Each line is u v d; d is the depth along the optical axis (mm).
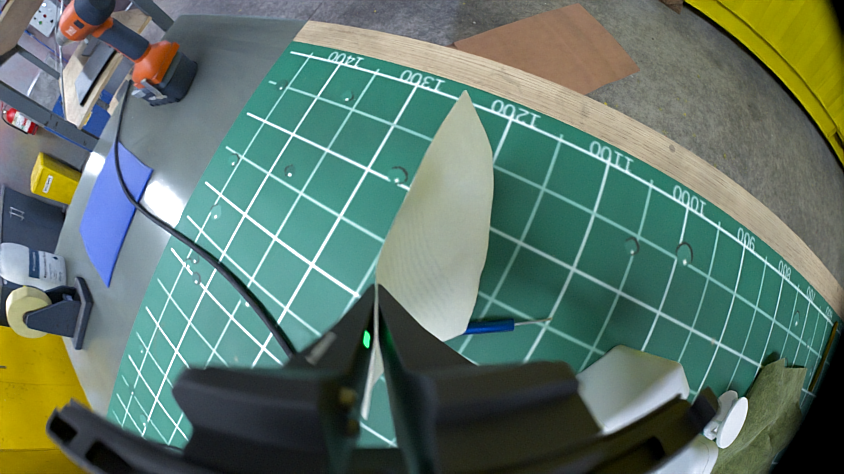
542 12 1282
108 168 479
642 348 153
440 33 1433
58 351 1115
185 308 309
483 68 286
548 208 224
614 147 216
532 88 262
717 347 113
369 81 325
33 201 1940
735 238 135
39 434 517
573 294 195
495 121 264
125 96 545
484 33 1347
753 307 100
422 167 160
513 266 220
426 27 1475
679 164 184
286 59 383
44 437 529
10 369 662
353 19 1669
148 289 340
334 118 323
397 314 91
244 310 283
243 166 344
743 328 100
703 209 162
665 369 88
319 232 285
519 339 199
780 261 90
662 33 995
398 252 158
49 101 1651
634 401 88
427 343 73
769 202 522
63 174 2030
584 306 188
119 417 290
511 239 228
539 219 224
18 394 592
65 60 1877
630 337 162
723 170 712
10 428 382
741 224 134
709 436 72
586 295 190
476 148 215
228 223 325
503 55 1272
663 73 952
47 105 1646
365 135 303
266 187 323
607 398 110
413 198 155
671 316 150
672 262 165
